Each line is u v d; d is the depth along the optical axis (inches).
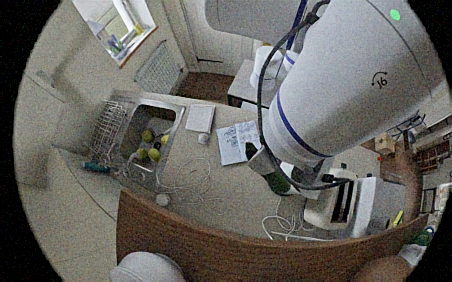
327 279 3.58
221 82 71.91
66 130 15.85
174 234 4.85
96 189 13.44
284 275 4.08
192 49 56.70
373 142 60.18
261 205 21.90
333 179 5.69
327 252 4.26
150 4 25.62
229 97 37.89
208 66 68.61
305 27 4.07
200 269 4.31
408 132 35.69
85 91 19.76
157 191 22.40
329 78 2.33
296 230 19.96
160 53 43.85
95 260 3.24
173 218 5.11
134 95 29.35
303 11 3.58
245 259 4.50
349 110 2.27
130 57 31.89
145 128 33.38
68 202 5.94
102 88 25.70
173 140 25.48
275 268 4.26
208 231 4.98
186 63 68.68
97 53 18.65
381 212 10.74
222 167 23.94
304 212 20.42
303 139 4.04
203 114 26.42
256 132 24.94
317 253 4.33
